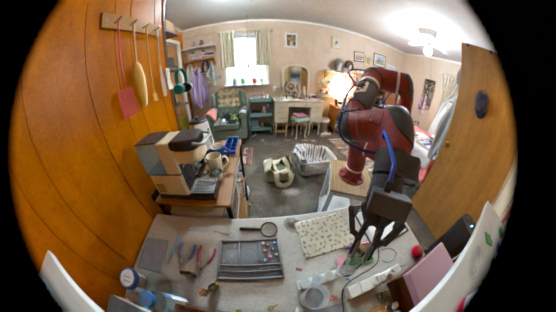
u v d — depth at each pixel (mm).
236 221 553
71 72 125
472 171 367
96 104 258
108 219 284
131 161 449
